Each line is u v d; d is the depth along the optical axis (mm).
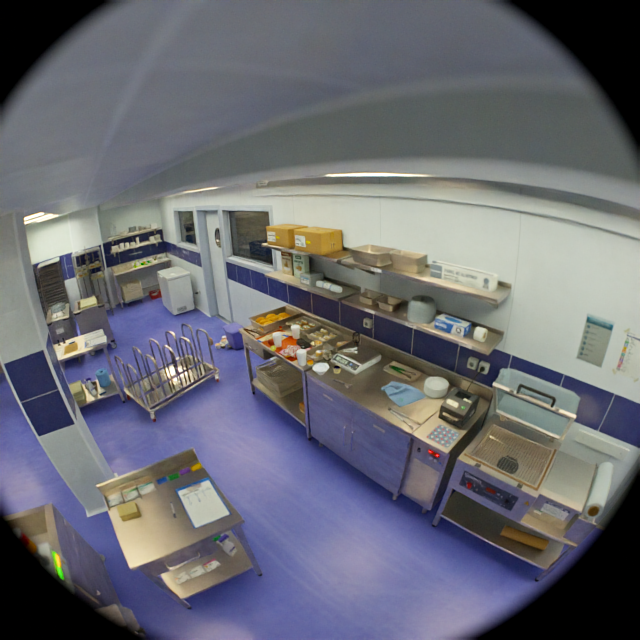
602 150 273
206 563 1684
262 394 4074
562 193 1441
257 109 672
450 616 1285
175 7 175
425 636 1178
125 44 219
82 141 579
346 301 2846
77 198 2473
